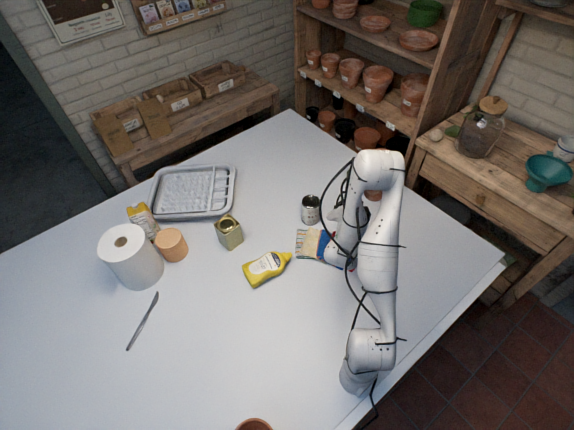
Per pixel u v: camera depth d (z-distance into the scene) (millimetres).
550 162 1233
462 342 1783
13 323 1157
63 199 2588
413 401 1620
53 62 1644
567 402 1585
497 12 1287
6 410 985
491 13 1268
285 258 1225
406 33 1417
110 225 1416
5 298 1220
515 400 1601
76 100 1814
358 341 745
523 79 1416
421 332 1077
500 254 1244
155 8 1749
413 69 1813
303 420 937
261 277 1176
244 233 1358
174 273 1255
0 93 3663
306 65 1989
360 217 825
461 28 1201
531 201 1219
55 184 2699
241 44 2218
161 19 1754
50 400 997
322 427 925
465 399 1614
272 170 1584
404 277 1202
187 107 1978
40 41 1564
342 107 2333
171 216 1338
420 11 1439
